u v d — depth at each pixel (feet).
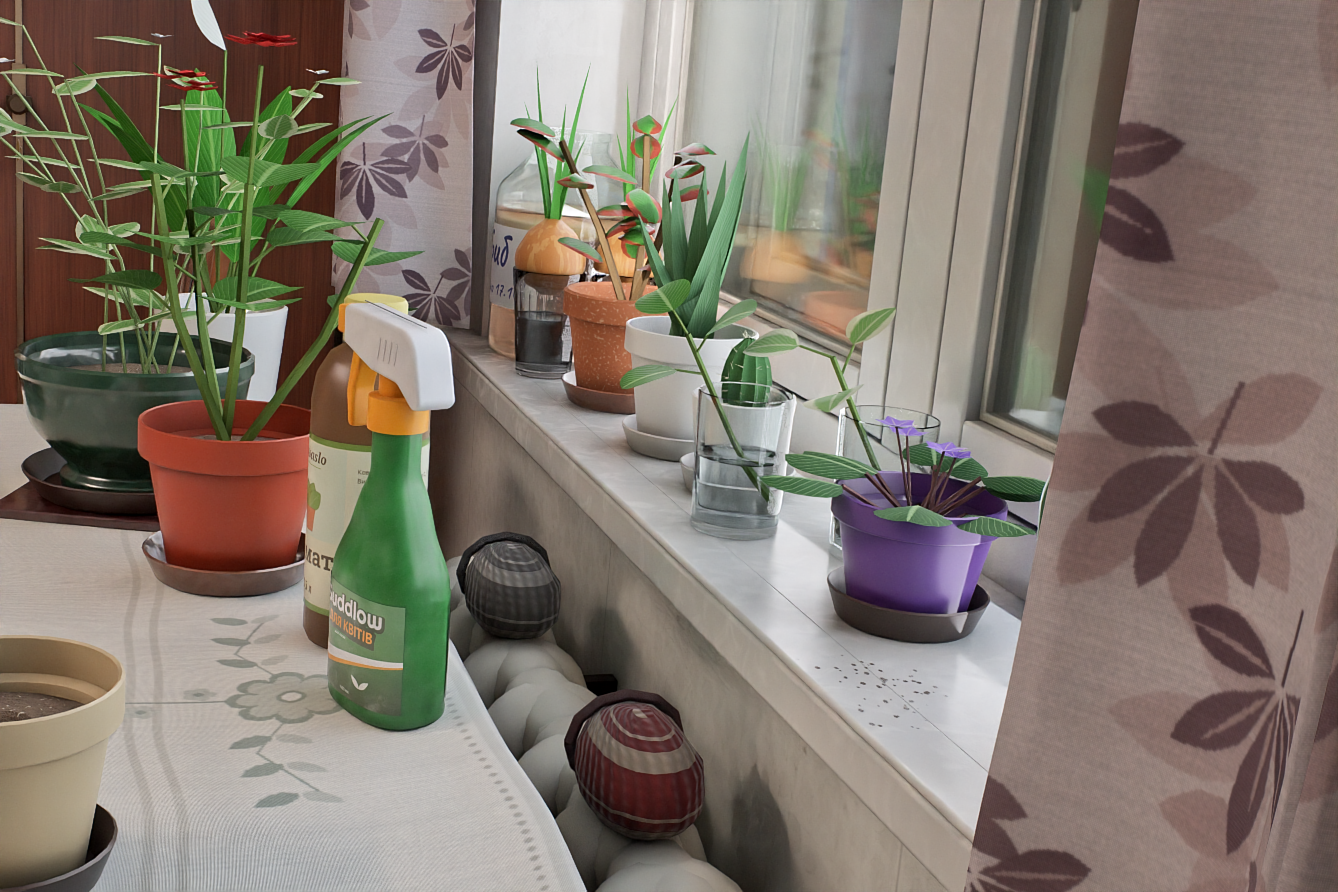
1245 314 1.474
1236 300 1.477
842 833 3.010
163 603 3.416
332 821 2.540
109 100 4.368
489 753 2.782
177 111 6.702
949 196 3.696
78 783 2.192
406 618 2.827
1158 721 1.571
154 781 2.620
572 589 4.731
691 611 3.405
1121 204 1.501
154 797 2.566
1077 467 1.569
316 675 3.108
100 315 6.802
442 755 2.797
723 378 3.971
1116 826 1.608
